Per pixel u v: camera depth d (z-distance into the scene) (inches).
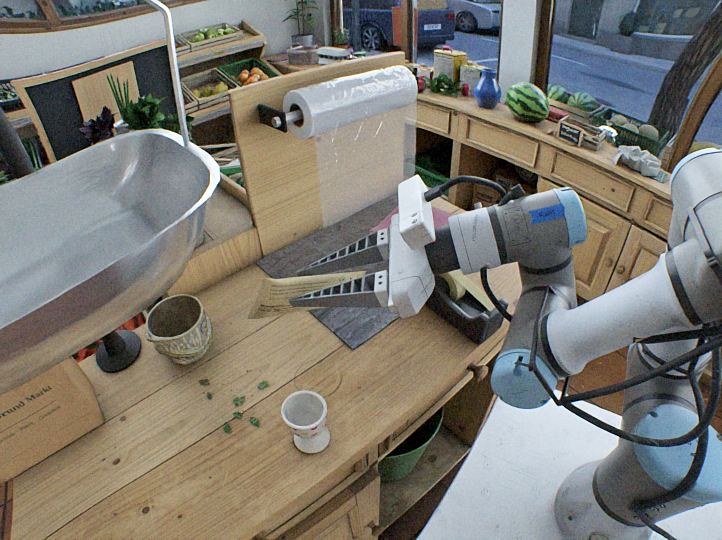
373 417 19.98
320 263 19.40
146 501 15.99
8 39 71.02
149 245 8.84
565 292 15.60
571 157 58.96
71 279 12.32
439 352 22.97
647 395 14.08
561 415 21.47
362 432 19.35
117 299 9.04
